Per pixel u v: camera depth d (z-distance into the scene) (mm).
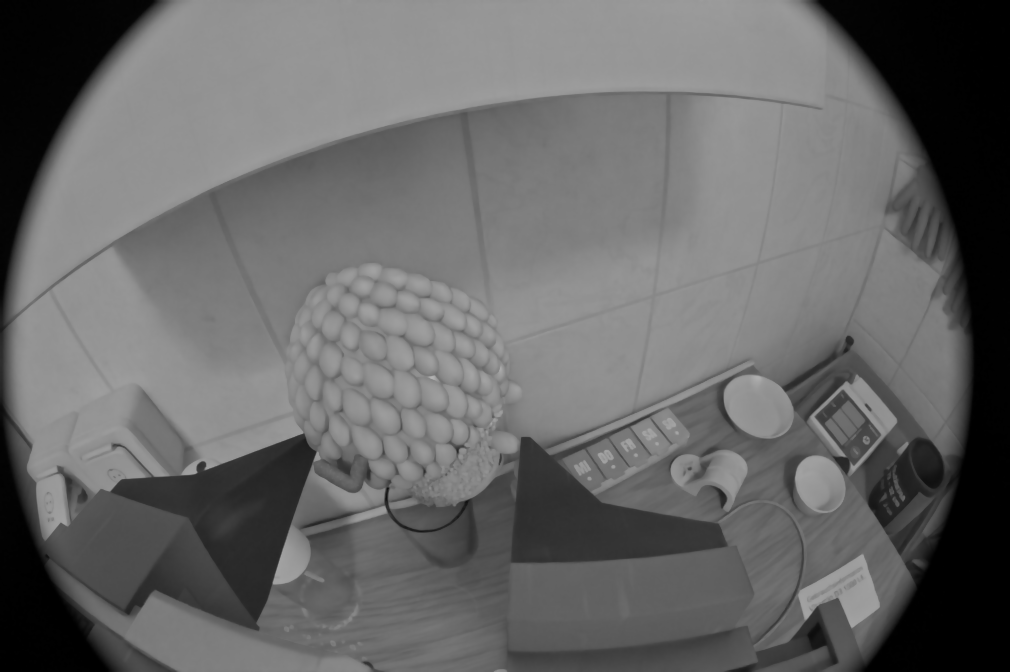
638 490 415
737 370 502
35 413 214
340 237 253
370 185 239
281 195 221
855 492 348
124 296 211
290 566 276
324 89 78
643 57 93
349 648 324
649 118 263
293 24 65
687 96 257
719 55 97
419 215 262
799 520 349
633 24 86
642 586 56
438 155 241
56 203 60
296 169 215
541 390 407
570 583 58
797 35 93
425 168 243
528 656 56
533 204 283
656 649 54
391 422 100
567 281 335
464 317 111
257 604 87
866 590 262
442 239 278
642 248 339
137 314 223
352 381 98
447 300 112
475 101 92
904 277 454
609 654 54
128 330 226
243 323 262
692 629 53
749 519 366
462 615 345
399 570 382
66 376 216
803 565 310
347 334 100
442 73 85
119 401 235
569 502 83
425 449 106
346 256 262
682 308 404
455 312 110
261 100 74
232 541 83
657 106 258
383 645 326
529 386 397
